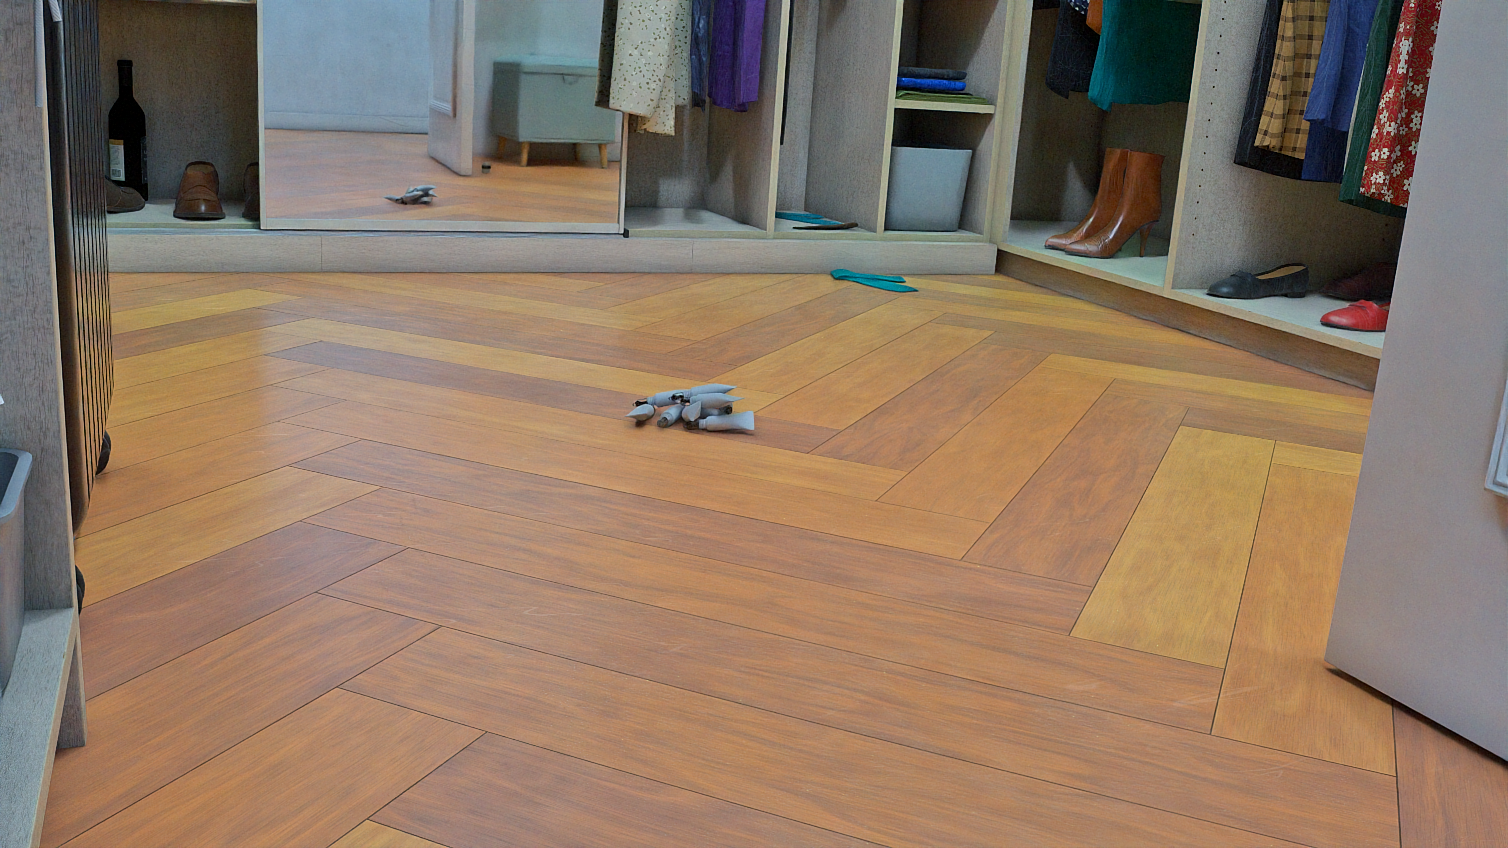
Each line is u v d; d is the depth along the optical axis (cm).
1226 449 184.8
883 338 244.6
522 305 252.6
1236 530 150.8
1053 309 288.1
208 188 277.8
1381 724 105.6
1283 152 260.4
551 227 289.2
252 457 152.9
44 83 79.6
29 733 71.1
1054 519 150.4
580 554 130.6
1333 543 148.5
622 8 276.3
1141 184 311.2
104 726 92.3
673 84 292.1
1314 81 245.6
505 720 97.5
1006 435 184.3
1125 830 88.3
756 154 315.1
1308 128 257.7
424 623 112.7
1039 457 174.7
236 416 168.6
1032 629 120.0
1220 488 166.4
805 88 350.7
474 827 83.8
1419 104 231.9
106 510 133.2
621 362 211.9
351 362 200.3
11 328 81.4
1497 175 97.8
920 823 87.7
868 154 323.9
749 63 292.6
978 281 319.7
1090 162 386.6
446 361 204.9
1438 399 103.5
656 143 340.1
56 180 95.9
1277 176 274.1
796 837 85.2
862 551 136.6
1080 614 124.1
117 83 291.9
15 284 80.8
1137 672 112.5
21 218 80.0
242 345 206.4
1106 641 118.4
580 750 94.1
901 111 362.3
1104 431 189.9
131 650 103.9
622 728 97.6
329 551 126.9
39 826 64.9
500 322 236.0
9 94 78.0
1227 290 264.0
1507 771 99.0
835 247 314.2
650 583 124.7
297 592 117.1
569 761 92.5
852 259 316.6
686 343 229.1
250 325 220.6
